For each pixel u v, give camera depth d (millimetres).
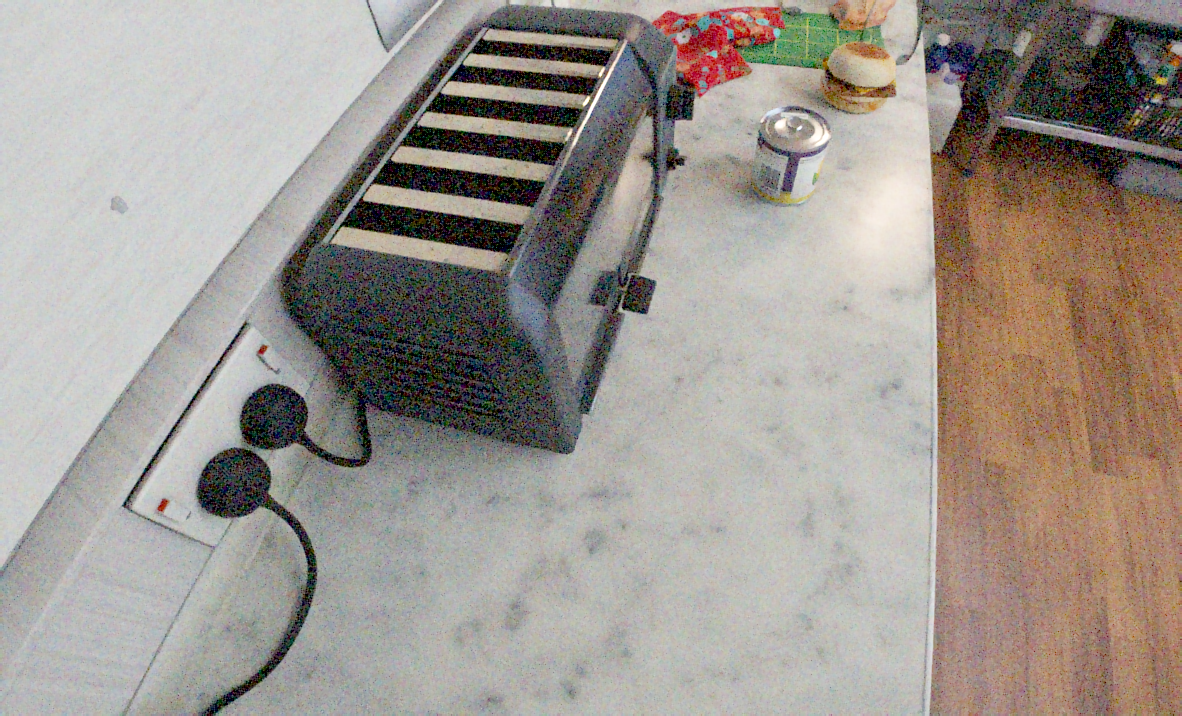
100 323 342
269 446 415
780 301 628
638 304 587
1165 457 1431
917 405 555
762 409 561
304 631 471
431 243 397
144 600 357
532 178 429
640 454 543
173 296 389
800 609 464
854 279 640
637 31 537
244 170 425
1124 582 1276
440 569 495
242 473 388
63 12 279
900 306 618
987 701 1172
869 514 502
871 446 535
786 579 477
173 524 365
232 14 381
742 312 623
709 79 836
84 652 319
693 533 502
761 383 576
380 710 438
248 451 402
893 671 435
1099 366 1587
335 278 395
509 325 379
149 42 330
